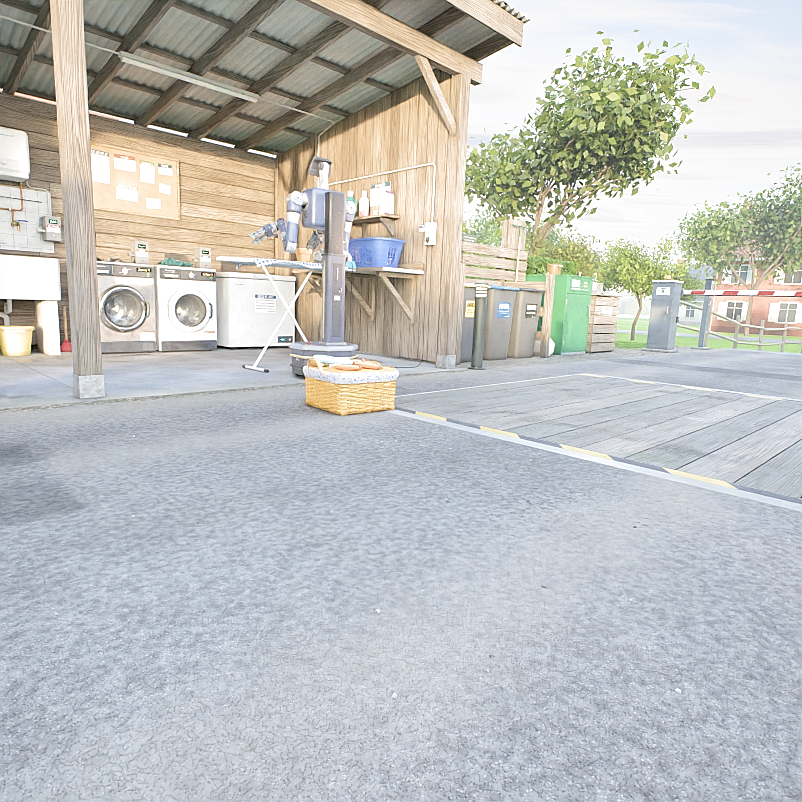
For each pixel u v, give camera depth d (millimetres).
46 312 4949
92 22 4303
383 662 923
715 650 992
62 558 1238
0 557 1232
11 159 4811
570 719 811
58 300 5484
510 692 863
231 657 921
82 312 3004
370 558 1296
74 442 2190
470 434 2589
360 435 2487
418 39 4367
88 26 4322
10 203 5095
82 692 827
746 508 1733
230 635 980
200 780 685
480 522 1538
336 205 3966
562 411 3266
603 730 792
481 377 4688
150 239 5996
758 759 751
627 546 1418
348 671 897
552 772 717
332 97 5405
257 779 689
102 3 4094
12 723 763
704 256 37282
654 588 1207
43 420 2538
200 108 5840
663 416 3238
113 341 5318
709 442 2619
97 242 5647
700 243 34531
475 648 970
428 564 1277
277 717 793
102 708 797
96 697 818
